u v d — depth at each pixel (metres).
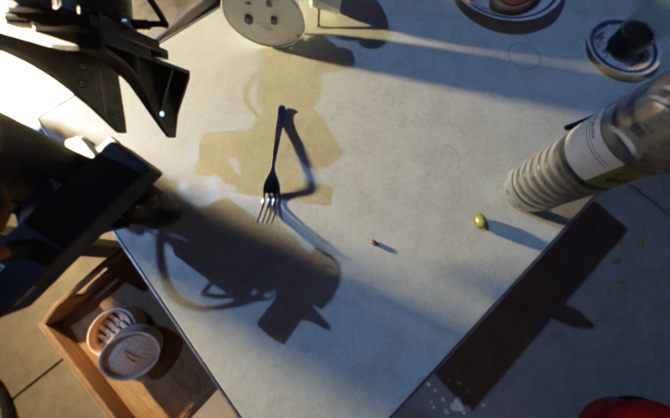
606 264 1.098
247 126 0.417
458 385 0.980
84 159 0.226
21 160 0.193
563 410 0.962
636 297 1.065
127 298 0.627
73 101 0.426
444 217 0.382
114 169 0.180
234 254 0.366
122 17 0.250
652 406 0.846
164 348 0.600
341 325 0.344
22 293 0.165
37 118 0.417
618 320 1.042
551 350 1.012
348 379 0.328
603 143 0.234
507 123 0.422
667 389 0.982
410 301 0.352
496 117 0.425
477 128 0.419
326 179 0.395
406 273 0.361
